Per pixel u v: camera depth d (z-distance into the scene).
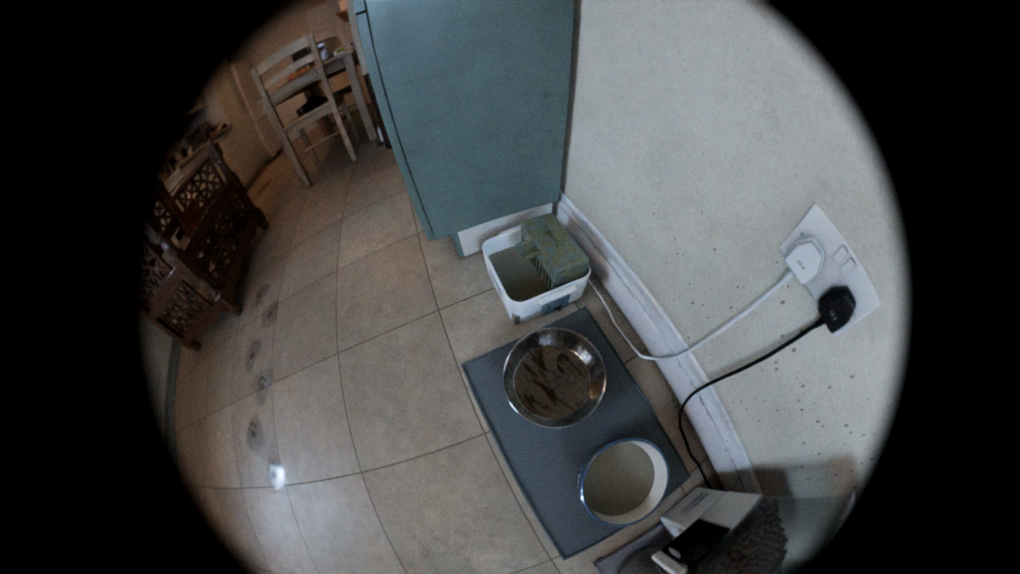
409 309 0.625
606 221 0.556
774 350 0.220
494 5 0.203
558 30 0.274
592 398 0.477
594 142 0.458
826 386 0.146
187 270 0.300
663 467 0.366
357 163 1.152
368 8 0.127
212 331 0.564
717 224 0.286
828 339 0.145
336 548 0.276
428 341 0.579
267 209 1.052
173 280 0.249
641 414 0.479
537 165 0.557
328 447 0.424
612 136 0.402
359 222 0.832
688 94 0.213
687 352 0.400
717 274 0.319
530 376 0.529
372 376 0.529
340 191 0.989
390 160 1.107
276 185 1.260
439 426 0.477
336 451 0.422
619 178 0.447
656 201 0.385
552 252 0.530
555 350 0.559
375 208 0.871
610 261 0.583
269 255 0.787
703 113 0.213
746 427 0.309
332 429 0.449
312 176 1.176
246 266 0.768
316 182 1.106
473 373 0.537
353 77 0.885
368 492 0.381
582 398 0.501
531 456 0.444
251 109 1.078
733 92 0.153
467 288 0.656
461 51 0.268
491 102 0.378
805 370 0.185
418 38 0.217
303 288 0.673
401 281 0.673
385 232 0.787
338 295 0.653
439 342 0.578
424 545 0.328
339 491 0.368
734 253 0.275
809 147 0.102
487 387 0.521
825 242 0.126
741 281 0.278
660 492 0.340
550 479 0.418
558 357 0.550
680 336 0.448
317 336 0.580
